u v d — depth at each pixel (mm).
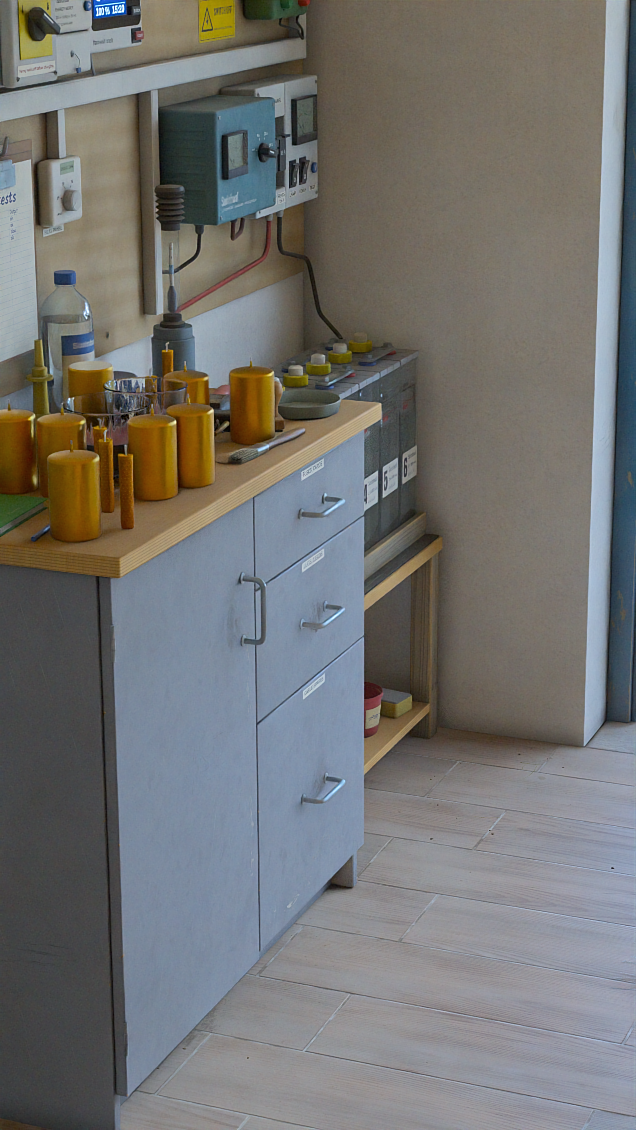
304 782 3713
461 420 4569
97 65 3694
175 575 3173
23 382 3583
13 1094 3283
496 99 4363
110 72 3695
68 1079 3238
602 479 4573
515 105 4352
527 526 4577
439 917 3922
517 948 3810
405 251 4516
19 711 3098
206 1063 3453
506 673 4683
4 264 3429
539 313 4447
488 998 3644
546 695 4663
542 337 4458
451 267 4489
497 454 4560
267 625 3499
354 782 3930
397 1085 3389
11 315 3464
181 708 3239
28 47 3313
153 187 3870
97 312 3785
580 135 4321
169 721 3207
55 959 3189
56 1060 3237
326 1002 3634
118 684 3046
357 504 3799
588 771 4540
